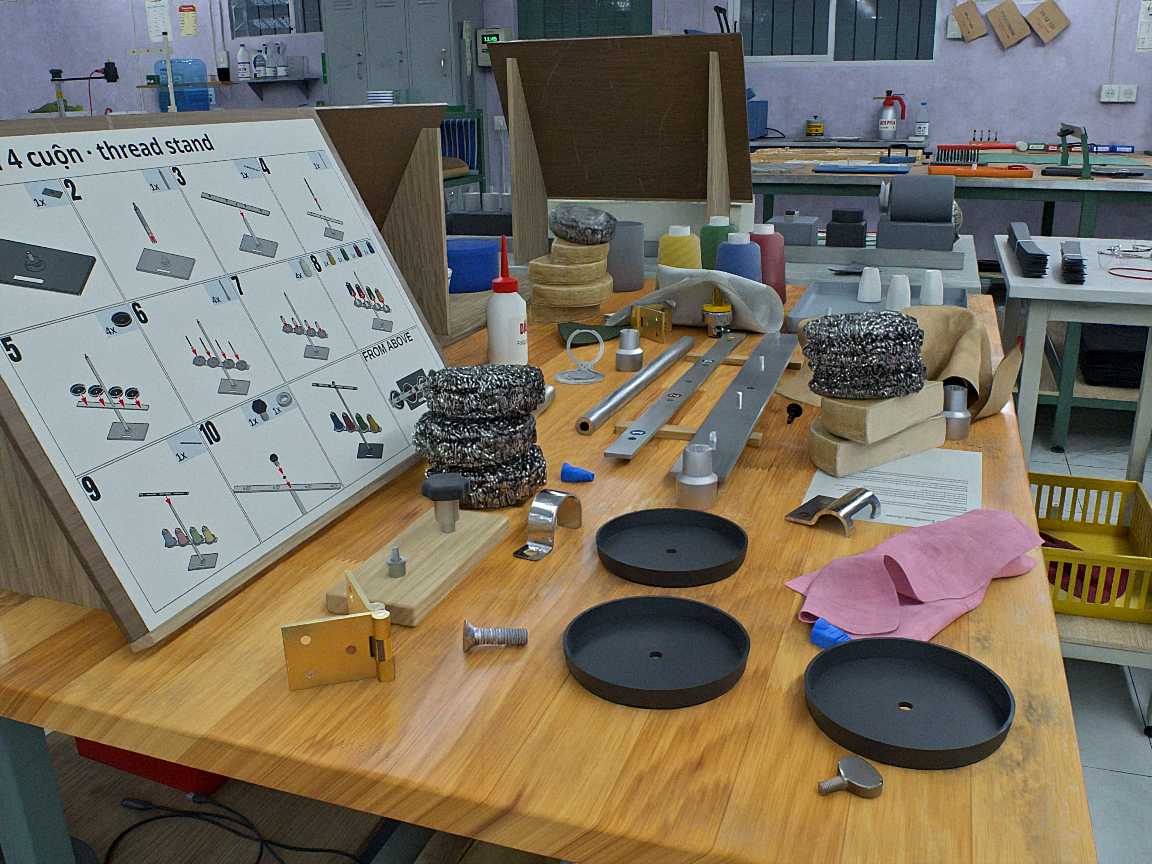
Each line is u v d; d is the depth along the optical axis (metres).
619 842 0.418
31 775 0.617
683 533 0.694
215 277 0.710
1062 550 1.789
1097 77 5.296
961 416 0.872
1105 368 3.166
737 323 1.279
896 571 0.585
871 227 5.933
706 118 1.716
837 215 1.799
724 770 0.453
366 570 0.623
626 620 0.581
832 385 0.817
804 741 0.472
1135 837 1.518
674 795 0.438
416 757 0.467
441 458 0.742
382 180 1.214
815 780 0.445
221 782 1.355
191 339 0.668
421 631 0.579
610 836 0.419
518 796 0.439
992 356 1.153
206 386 0.664
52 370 0.566
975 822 0.415
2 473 0.601
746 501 0.755
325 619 0.515
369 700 0.512
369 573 0.619
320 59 6.800
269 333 0.737
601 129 1.793
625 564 0.629
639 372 1.046
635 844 0.416
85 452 0.565
